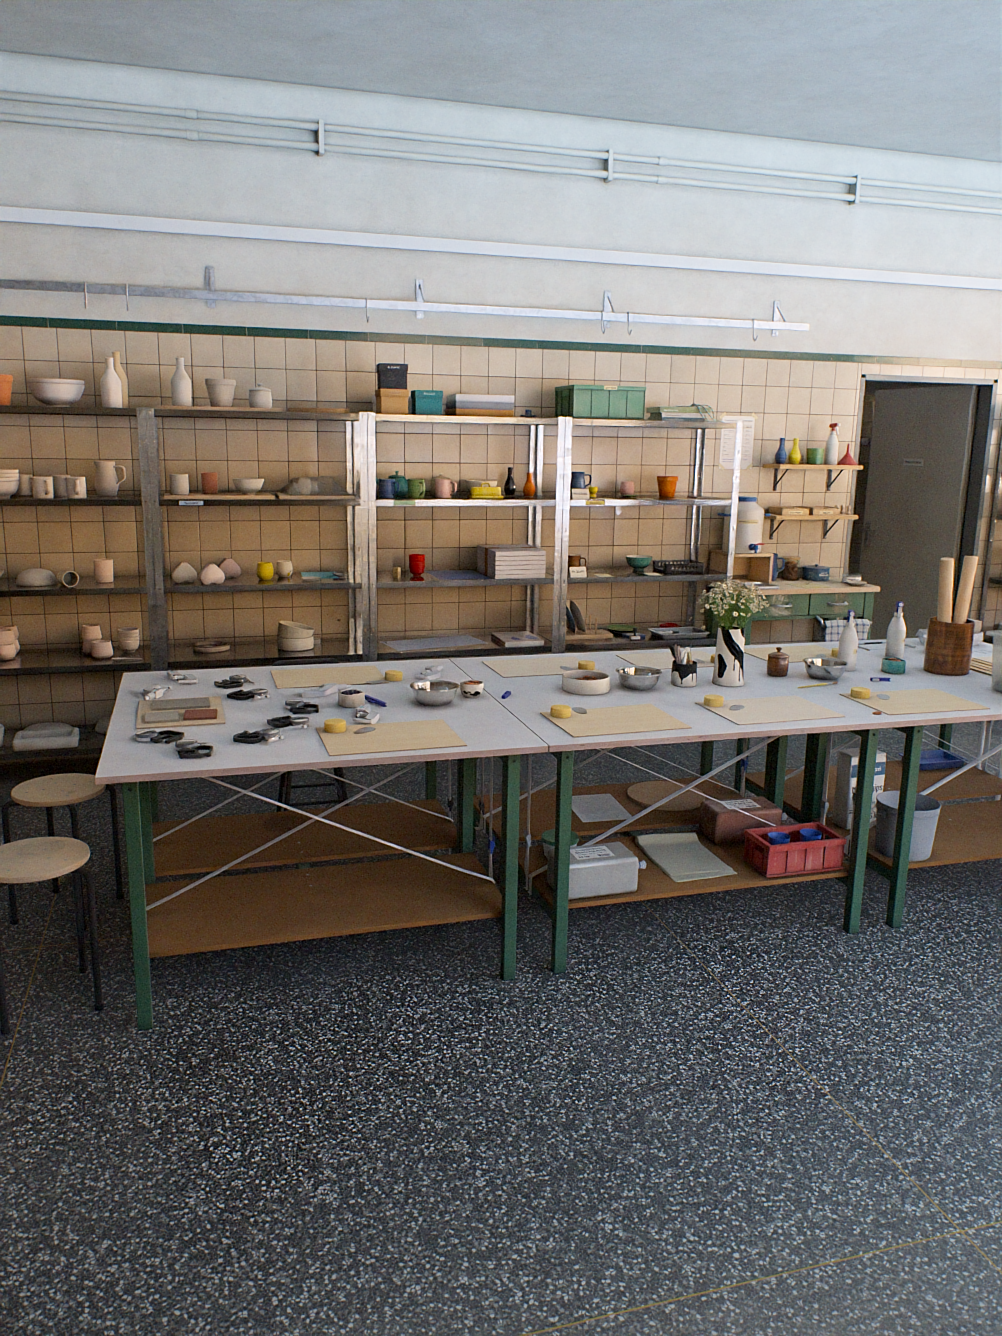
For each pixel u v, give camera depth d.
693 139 5.536
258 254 5.051
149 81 4.761
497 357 5.491
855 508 7.967
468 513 5.630
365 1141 2.480
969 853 3.741
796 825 3.654
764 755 5.604
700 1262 2.131
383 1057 2.816
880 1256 2.156
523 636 5.549
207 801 4.754
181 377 4.779
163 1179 2.342
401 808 4.094
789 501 6.171
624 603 6.009
